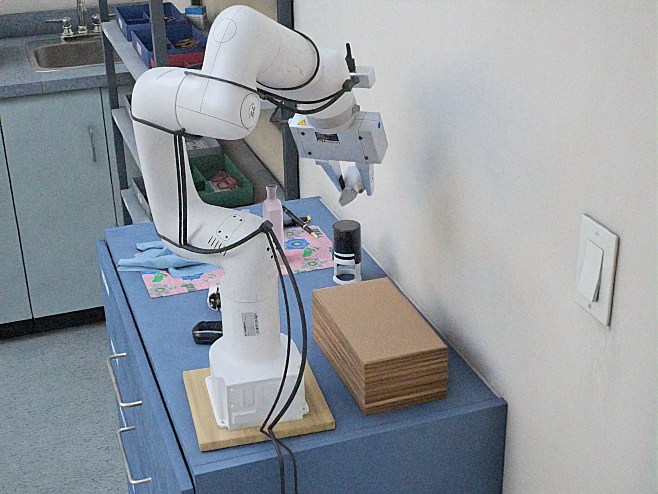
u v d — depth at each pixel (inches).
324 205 83.83
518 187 52.25
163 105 49.22
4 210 124.94
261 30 48.36
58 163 124.80
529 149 50.53
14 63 126.92
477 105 55.18
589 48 44.11
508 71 51.29
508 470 58.92
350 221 70.36
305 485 54.98
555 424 52.57
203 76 48.17
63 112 122.48
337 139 59.61
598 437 48.67
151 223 81.30
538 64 48.40
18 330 135.58
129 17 114.84
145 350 71.47
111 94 118.62
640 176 42.07
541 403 53.67
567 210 48.02
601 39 43.15
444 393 57.89
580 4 44.22
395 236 70.28
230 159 98.10
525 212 51.97
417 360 56.30
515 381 56.19
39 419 118.43
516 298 54.47
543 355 52.61
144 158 51.77
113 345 80.27
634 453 45.89
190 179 54.43
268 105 86.95
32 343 134.22
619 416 46.59
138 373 64.06
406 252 68.79
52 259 129.57
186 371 60.14
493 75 52.88
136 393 67.69
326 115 57.36
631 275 43.85
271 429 53.81
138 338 66.59
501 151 53.39
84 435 115.39
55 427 116.92
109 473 109.05
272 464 53.65
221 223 52.77
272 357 55.35
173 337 64.94
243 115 48.12
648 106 40.80
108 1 142.17
